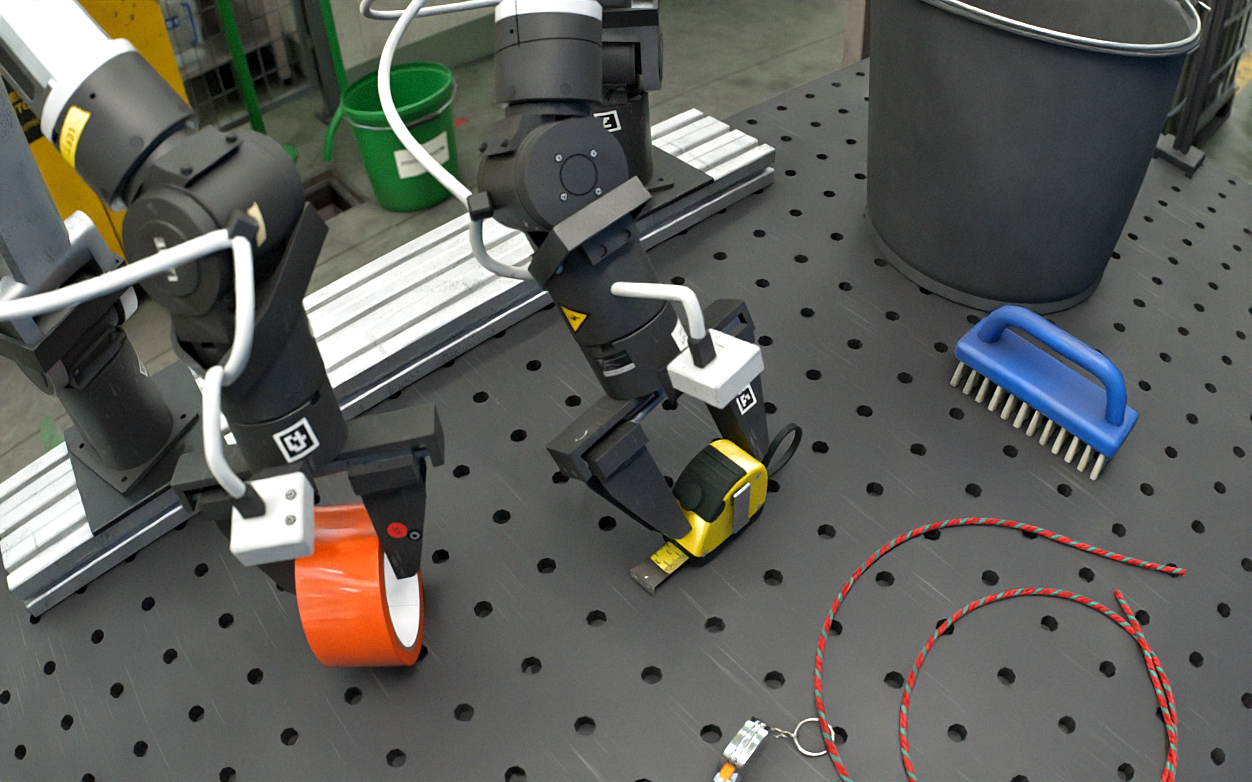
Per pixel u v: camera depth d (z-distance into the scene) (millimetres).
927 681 471
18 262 418
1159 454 580
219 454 310
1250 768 392
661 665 491
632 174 747
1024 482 572
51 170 1643
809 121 942
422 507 431
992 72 545
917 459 593
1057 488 571
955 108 586
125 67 296
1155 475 566
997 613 500
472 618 517
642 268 459
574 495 585
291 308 355
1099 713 441
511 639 507
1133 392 627
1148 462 575
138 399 528
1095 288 714
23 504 531
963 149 604
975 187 620
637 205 428
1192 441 586
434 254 721
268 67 3119
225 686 477
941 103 594
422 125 2067
